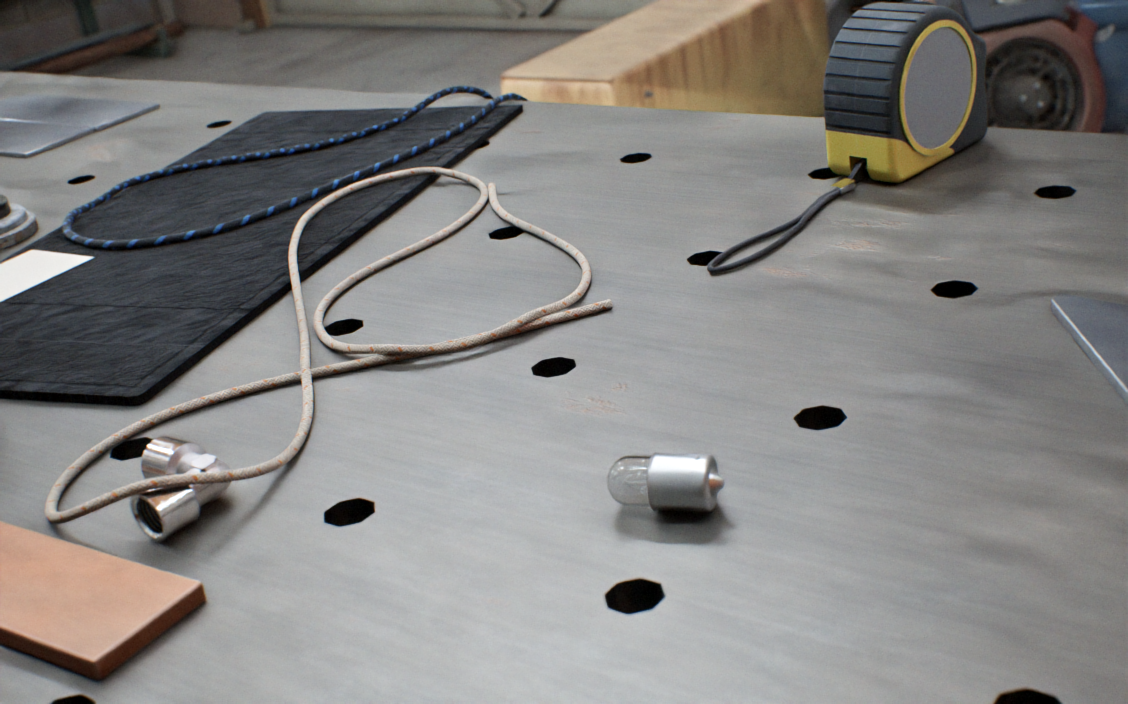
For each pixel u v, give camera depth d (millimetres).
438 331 540
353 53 5310
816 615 350
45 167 841
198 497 431
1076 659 322
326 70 5116
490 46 5096
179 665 368
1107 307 469
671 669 339
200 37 6018
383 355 518
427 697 342
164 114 920
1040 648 327
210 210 705
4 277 654
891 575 360
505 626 363
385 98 876
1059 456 400
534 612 367
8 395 538
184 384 528
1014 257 527
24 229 717
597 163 700
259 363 536
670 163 684
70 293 624
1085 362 447
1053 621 335
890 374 458
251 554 413
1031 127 2917
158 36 5697
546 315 539
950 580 355
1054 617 336
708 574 372
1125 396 420
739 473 415
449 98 855
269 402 504
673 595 365
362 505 435
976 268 523
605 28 3377
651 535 392
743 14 3362
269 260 627
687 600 363
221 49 5724
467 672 348
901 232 565
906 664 328
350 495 436
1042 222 554
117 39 5625
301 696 349
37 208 765
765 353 484
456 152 736
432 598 379
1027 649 327
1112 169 595
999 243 541
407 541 407
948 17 609
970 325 482
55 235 704
